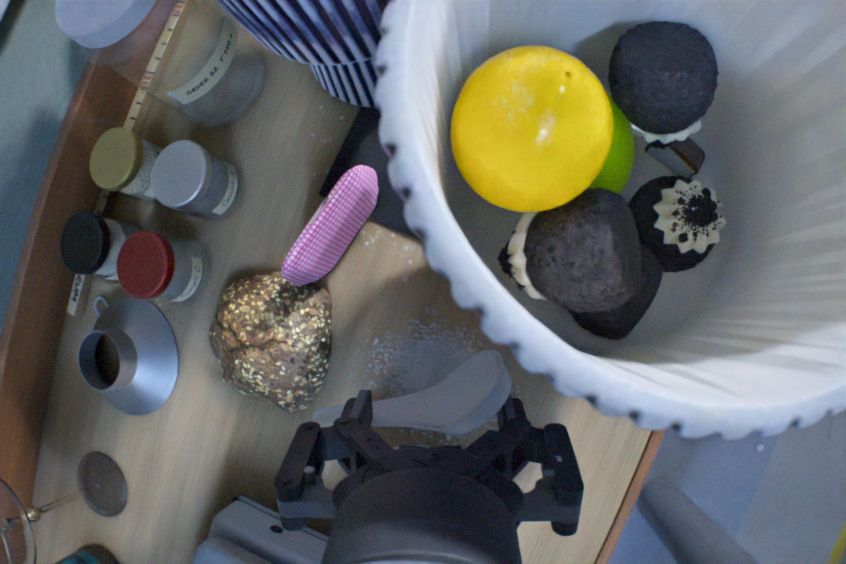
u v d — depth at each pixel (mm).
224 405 411
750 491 1104
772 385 109
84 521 429
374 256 399
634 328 259
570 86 138
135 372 397
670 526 922
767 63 175
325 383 399
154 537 416
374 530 144
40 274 391
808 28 143
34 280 386
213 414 412
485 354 288
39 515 333
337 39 267
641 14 202
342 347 399
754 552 1101
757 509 1108
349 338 398
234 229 417
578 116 145
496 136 153
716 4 172
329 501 202
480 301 106
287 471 211
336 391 398
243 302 373
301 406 386
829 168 158
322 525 394
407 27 110
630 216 196
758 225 215
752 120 206
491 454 216
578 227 177
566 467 209
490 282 105
